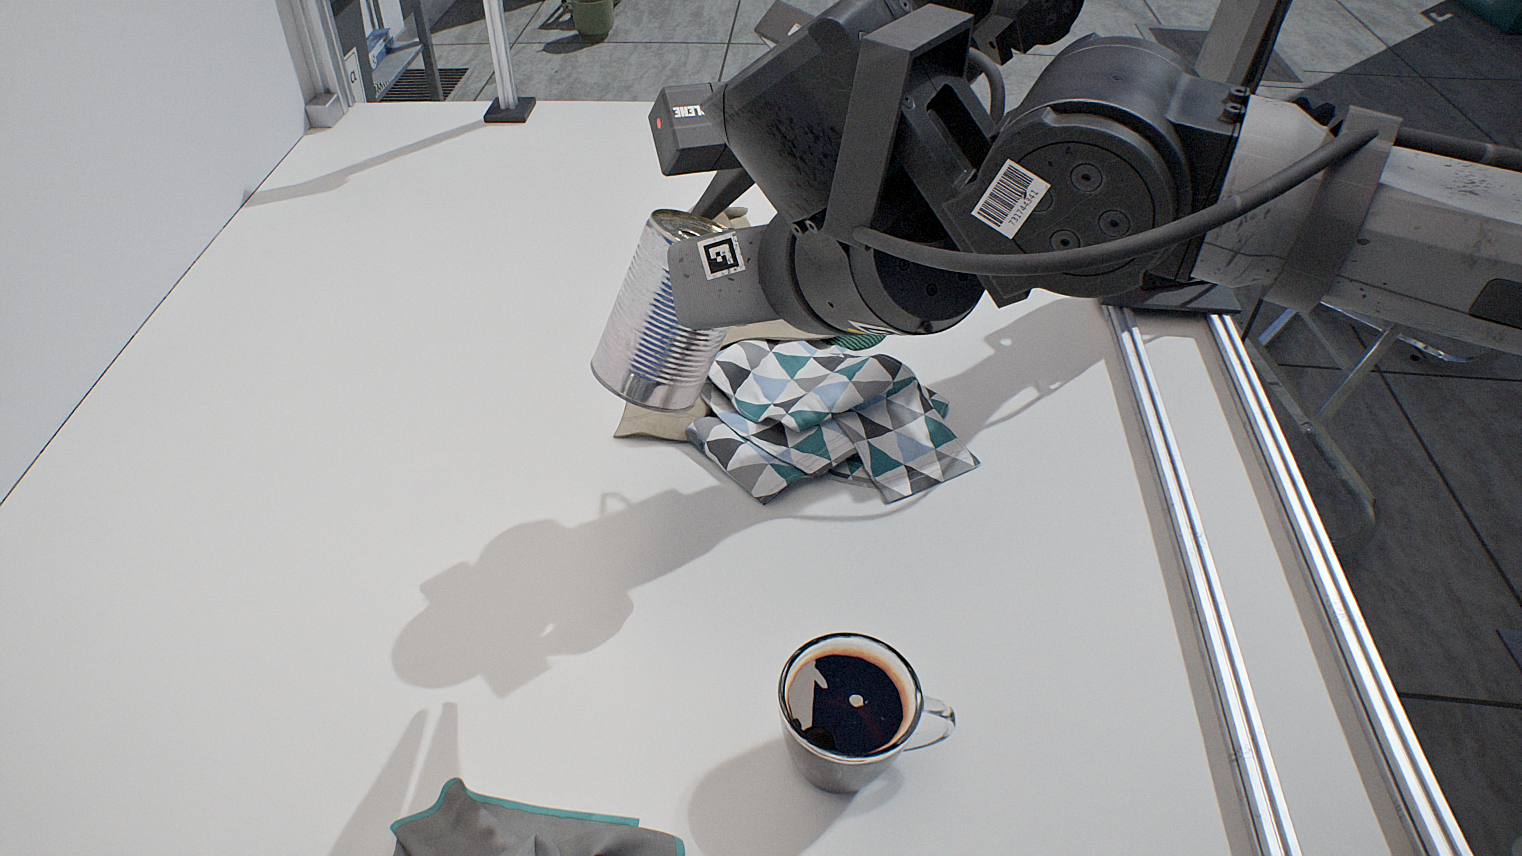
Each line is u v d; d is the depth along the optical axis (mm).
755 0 3600
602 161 1171
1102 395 811
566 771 592
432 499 775
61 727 628
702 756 594
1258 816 513
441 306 970
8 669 666
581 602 691
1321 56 3034
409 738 615
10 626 696
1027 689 610
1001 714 599
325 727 623
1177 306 856
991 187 262
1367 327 1929
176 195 1027
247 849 559
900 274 314
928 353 868
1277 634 621
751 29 3380
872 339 882
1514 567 1488
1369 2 3385
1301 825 524
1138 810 541
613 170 1153
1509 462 1659
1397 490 1631
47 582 728
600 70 3187
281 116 1233
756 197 1086
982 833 541
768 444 781
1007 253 272
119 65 911
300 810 578
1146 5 3426
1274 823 511
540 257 1024
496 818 562
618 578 705
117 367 934
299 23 1241
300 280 1026
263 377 906
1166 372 827
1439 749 1271
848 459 773
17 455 816
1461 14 3258
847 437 771
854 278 319
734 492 760
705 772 586
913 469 759
